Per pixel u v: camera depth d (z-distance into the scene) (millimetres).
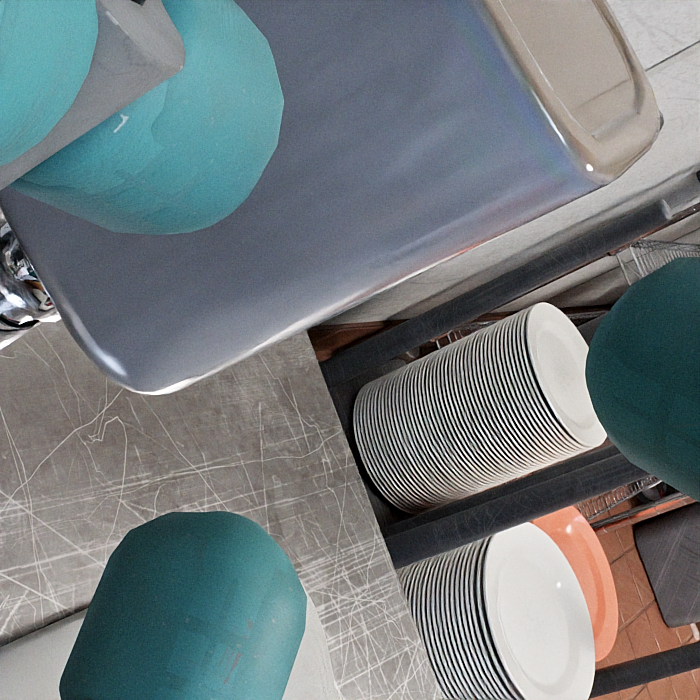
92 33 67
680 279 109
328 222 205
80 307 240
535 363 1510
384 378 1722
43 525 294
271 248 213
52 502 300
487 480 1623
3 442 294
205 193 96
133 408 340
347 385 1746
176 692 111
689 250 2172
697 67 1192
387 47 186
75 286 238
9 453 295
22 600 279
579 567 1655
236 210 212
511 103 180
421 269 212
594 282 2537
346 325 1922
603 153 194
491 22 177
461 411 1568
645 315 108
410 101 188
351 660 375
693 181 1810
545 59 193
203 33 84
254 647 117
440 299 2032
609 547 2749
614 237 1376
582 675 1352
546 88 182
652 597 2850
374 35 187
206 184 95
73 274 237
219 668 114
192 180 93
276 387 403
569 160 183
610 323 113
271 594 120
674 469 107
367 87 191
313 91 196
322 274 212
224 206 100
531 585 1355
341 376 1624
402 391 1652
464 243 204
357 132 195
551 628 1354
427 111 187
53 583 289
